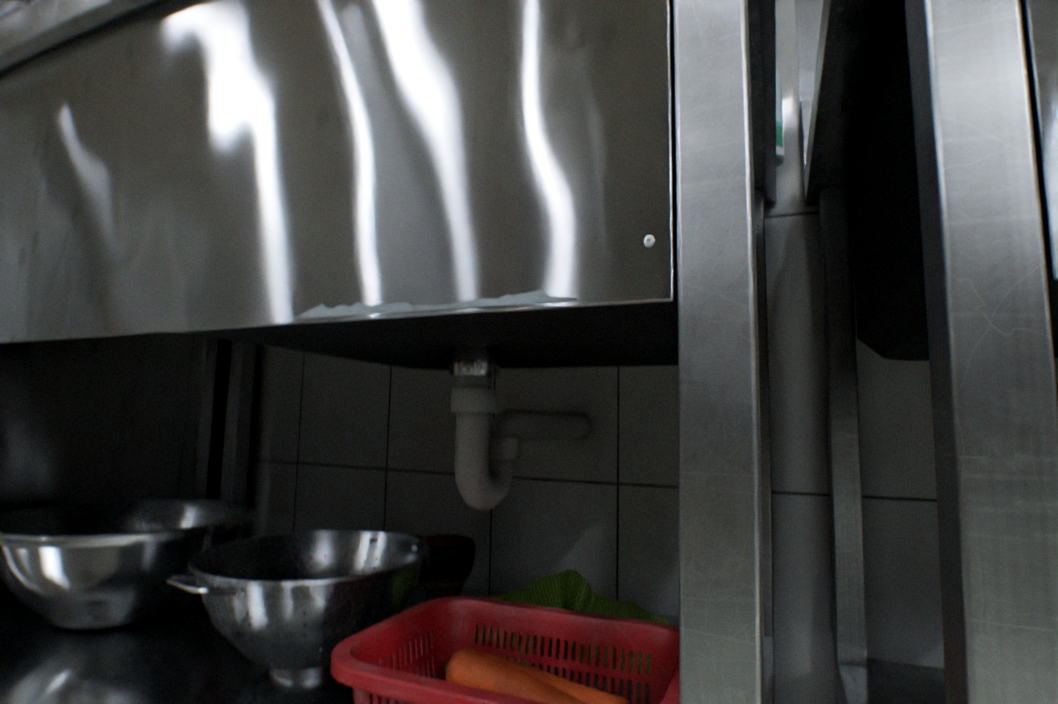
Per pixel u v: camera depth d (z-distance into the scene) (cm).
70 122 53.5
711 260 29.1
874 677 73.1
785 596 86.4
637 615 83.6
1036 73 24.8
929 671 74.9
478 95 35.8
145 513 99.5
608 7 33.1
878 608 81.6
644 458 96.9
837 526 79.4
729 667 26.6
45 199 53.6
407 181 37.2
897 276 46.7
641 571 94.9
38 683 60.8
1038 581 22.7
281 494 126.0
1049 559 22.6
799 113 93.6
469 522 107.9
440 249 35.7
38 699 57.4
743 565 26.9
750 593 26.7
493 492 65.8
